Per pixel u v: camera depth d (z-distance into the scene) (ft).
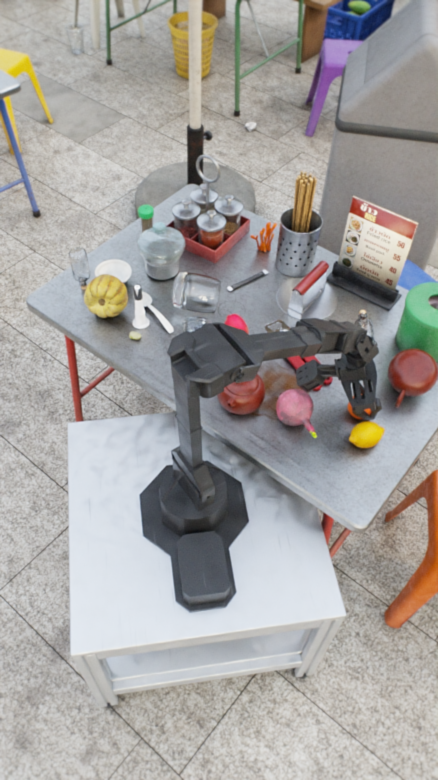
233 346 3.000
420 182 5.930
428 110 5.398
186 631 3.555
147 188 7.839
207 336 2.934
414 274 6.010
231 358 2.854
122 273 4.828
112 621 3.583
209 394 2.850
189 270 4.914
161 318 4.537
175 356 2.882
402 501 5.231
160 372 4.287
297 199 4.531
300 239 4.595
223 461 4.236
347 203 6.258
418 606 4.690
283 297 4.735
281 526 3.954
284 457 3.892
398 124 5.543
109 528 3.928
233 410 3.990
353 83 5.668
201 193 5.039
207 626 3.574
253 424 4.038
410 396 4.195
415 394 4.043
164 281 4.834
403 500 5.212
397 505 5.339
